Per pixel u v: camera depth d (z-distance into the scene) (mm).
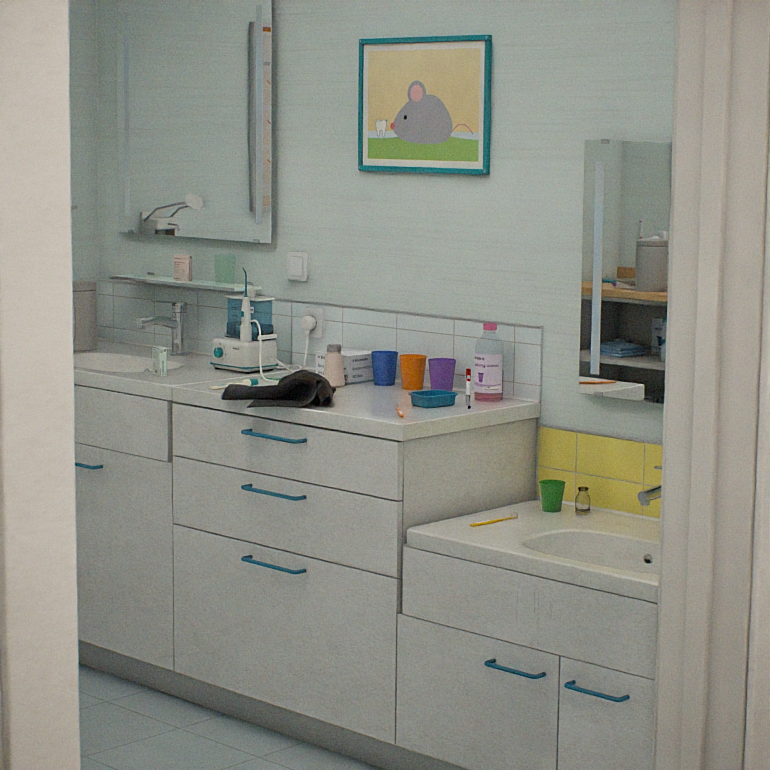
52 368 1317
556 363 4393
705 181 2044
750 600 2079
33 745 1340
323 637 4329
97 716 4685
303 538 4344
